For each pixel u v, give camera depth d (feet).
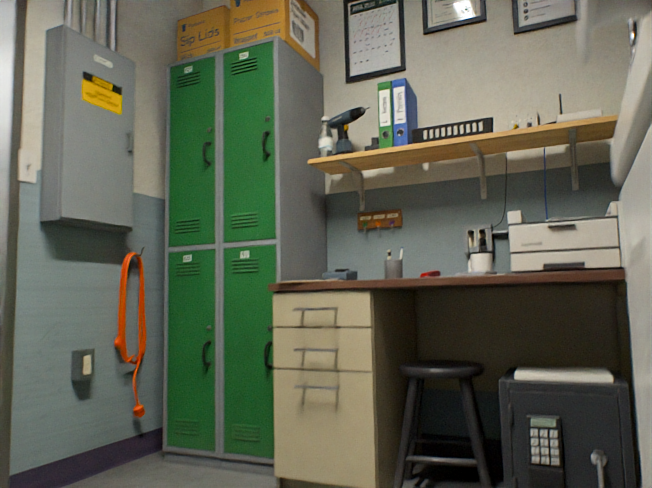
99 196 6.980
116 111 7.336
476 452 5.540
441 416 7.443
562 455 5.158
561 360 6.742
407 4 8.181
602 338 6.570
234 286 7.274
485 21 7.650
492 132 6.619
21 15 6.505
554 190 7.071
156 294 8.325
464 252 7.384
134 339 7.852
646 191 1.197
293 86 7.663
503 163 7.378
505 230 7.209
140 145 8.210
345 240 8.285
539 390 5.328
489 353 7.116
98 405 7.193
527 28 7.338
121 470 7.211
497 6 7.596
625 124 1.386
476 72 7.643
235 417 7.092
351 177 8.333
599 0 0.874
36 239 6.510
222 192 7.492
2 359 6.024
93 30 7.515
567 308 6.764
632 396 6.301
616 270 4.924
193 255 7.614
